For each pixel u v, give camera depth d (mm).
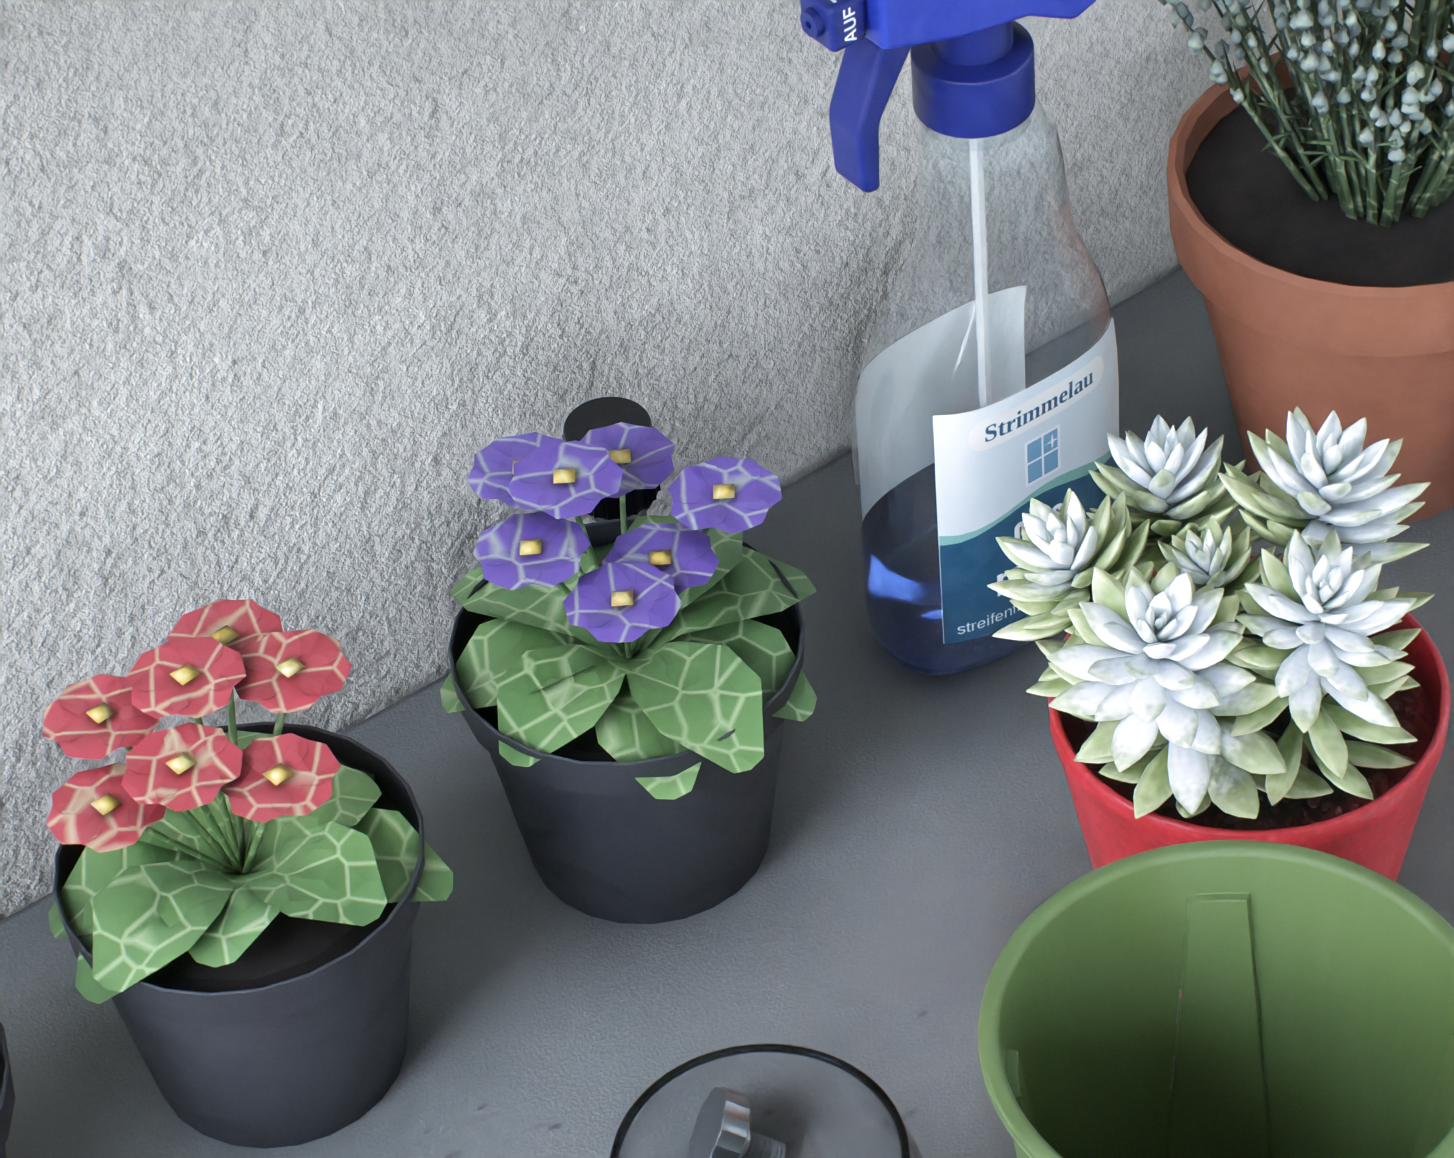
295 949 1110
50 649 1189
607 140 1218
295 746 1078
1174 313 1392
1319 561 1059
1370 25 1224
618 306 1258
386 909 1125
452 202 1192
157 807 1074
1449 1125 1000
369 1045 1140
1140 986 1050
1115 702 1066
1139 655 1061
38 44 1071
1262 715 1085
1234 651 1084
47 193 1099
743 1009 1180
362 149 1160
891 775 1244
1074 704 1071
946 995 1178
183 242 1138
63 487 1159
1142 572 1096
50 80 1080
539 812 1179
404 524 1252
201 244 1142
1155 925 1039
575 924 1209
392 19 1141
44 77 1078
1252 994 1053
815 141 1273
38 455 1147
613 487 1134
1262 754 1086
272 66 1124
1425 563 1295
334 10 1127
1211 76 1230
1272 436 1121
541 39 1180
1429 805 1219
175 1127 1163
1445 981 1005
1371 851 1116
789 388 1328
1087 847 1161
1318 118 1238
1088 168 1361
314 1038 1118
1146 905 1034
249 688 1095
